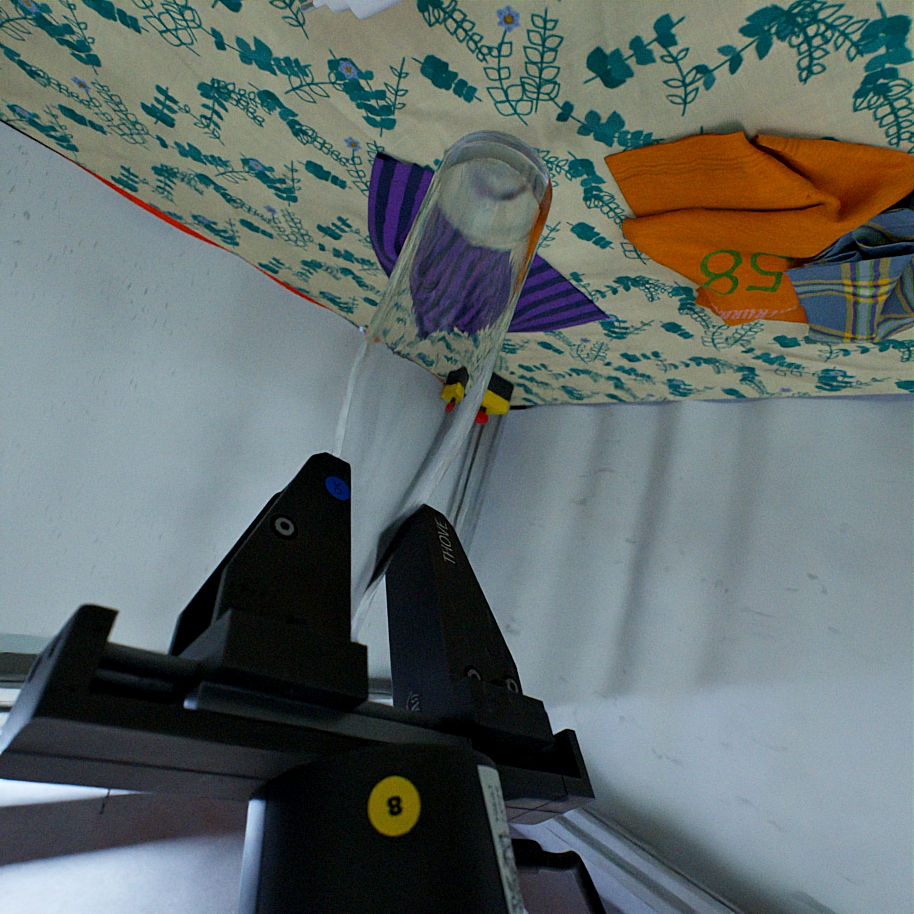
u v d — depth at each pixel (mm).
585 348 682
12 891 1428
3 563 573
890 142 305
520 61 321
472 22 305
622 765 661
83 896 1476
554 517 866
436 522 194
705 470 712
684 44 284
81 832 1716
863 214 326
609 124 346
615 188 399
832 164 318
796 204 343
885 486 570
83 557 623
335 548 146
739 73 291
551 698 767
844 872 493
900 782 488
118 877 1577
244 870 101
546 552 855
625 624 726
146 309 656
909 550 538
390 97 375
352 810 96
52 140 553
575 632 772
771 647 585
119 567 643
